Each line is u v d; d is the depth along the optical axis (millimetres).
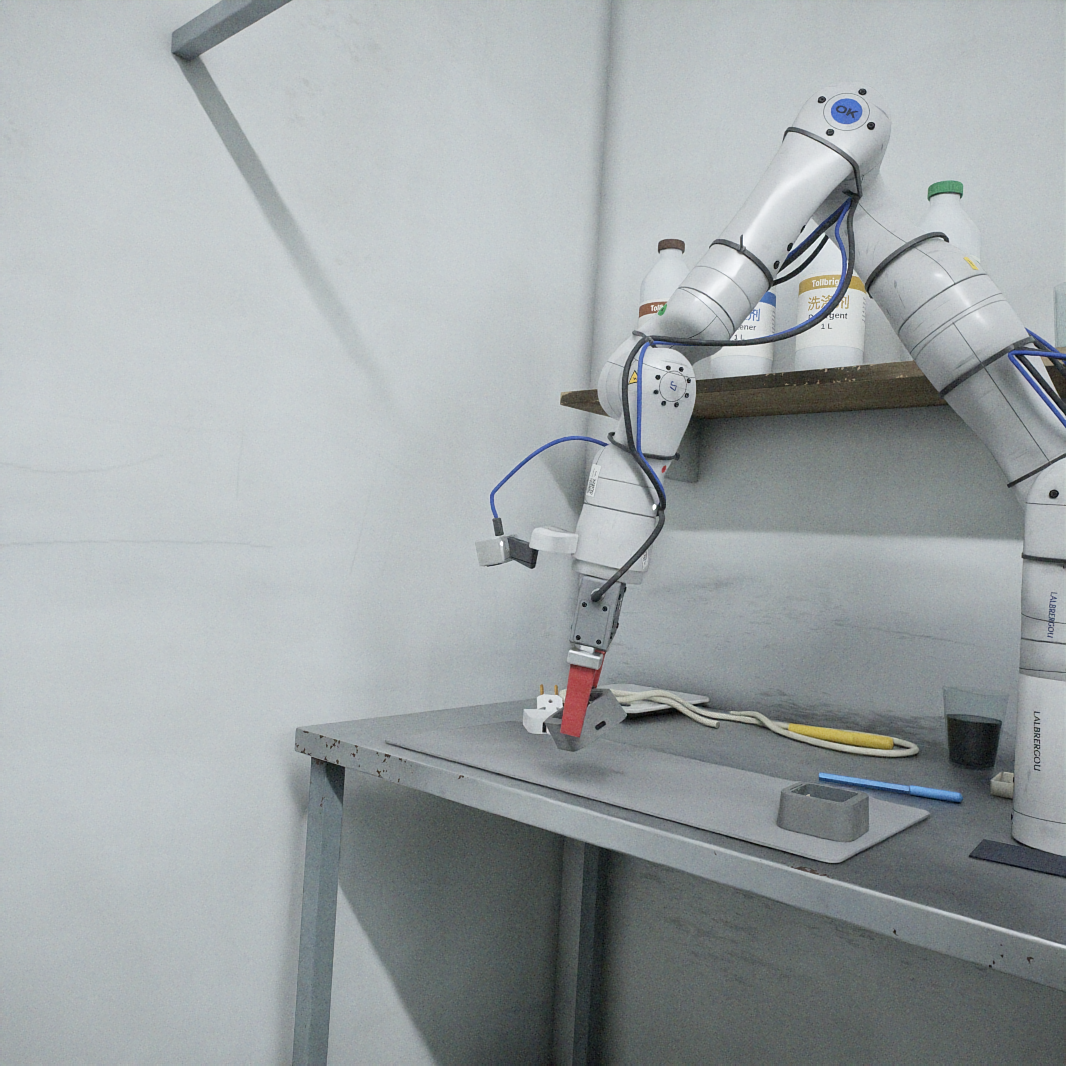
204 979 1110
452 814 1413
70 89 964
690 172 1523
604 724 873
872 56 1332
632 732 1200
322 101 1198
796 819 775
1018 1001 1145
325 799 1094
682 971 1453
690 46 1536
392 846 1325
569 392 1406
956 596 1218
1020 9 1205
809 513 1357
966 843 785
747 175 1454
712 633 1451
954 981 1194
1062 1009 1114
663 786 907
